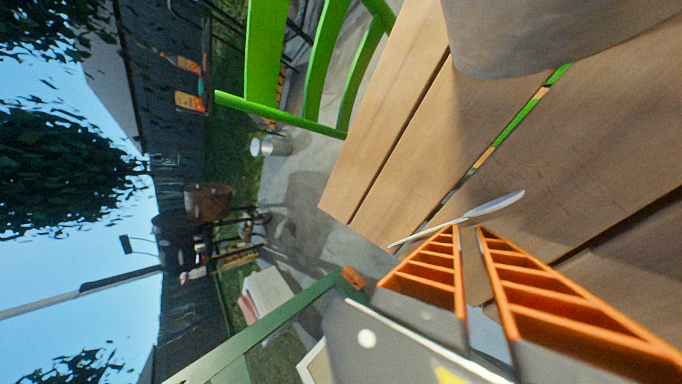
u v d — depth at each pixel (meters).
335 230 1.281
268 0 0.239
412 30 0.168
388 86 0.191
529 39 0.087
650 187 0.088
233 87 3.065
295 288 1.828
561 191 0.109
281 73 1.392
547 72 0.110
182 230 1.475
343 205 0.257
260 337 0.710
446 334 0.057
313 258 1.529
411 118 0.185
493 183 0.133
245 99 0.275
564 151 0.107
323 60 0.326
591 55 0.098
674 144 0.083
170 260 1.622
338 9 0.287
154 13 4.434
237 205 3.428
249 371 0.612
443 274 0.085
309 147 1.458
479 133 0.137
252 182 2.680
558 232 0.111
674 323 0.086
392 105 0.189
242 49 2.515
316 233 1.468
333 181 0.270
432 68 0.158
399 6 0.822
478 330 0.502
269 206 2.212
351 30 1.044
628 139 0.092
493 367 0.295
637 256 0.092
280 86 1.440
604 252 0.099
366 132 0.217
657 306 0.089
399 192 0.190
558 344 0.057
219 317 5.721
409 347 0.052
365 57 0.366
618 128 0.094
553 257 0.113
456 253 0.093
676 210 0.084
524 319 0.059
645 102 0.088
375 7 0.306
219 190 1.633
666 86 0.084
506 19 0.079
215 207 1.590
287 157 1.761
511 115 0.123
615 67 0.093
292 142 1.664
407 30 0.172
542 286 0.071
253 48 0.256
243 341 0.682
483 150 0.136
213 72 4.379
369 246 1.055
